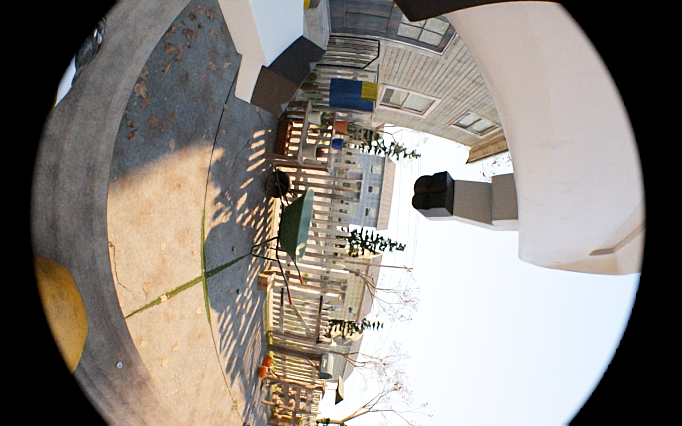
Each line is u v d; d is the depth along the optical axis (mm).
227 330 1406
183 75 568
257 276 2170
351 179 2515
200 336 984
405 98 3981
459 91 2873
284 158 1868
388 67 2838
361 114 2453
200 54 600
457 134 4857
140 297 516
